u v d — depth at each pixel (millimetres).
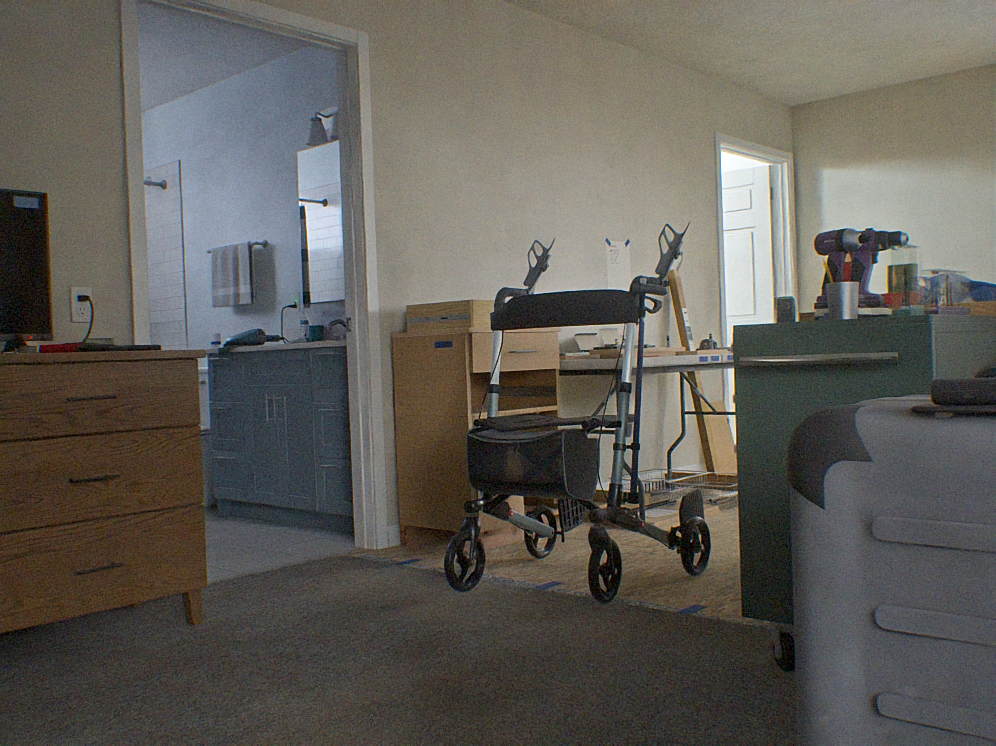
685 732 1954
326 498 4350
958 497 814
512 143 4642
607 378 5174
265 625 2877
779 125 6692
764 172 6844
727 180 7029
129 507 2723
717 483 5144
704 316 5915
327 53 5041
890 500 852
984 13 5010
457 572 3492
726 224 7047
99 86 3153
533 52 4768
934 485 824
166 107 6141
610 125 5231
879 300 2462
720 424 5935
